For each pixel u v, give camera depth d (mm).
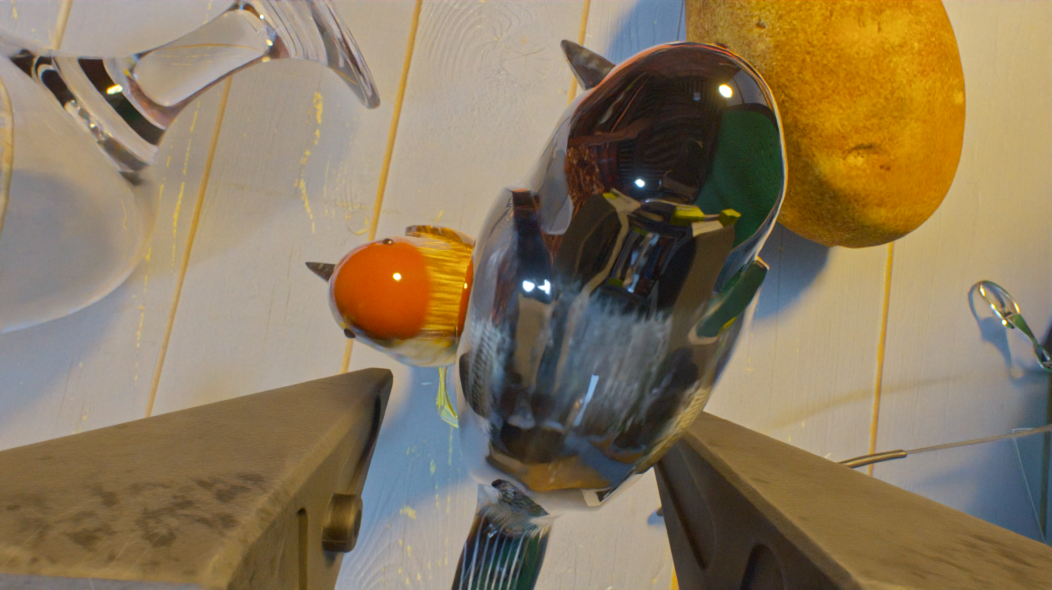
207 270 195
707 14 171
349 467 72
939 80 153
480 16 209
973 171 212
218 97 201
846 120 154
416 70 206
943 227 210
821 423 200
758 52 160
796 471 66
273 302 195
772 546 52
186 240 195
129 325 191
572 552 191
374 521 189
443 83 206
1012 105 216
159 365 191
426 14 208
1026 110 216
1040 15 221
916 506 59
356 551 187
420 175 202
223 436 56
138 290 193
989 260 209
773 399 200
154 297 193
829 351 202
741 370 200
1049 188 213
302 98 203
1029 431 173
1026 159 214
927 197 161
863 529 51
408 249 92
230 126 200
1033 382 205
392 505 190
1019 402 204
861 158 156
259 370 192
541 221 52
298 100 203
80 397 188
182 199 197
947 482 200
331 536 59
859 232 166
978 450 201
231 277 195
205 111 200
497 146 204
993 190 212
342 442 63
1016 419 203
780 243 206
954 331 206
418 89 205
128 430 55
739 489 60
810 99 155
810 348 202
